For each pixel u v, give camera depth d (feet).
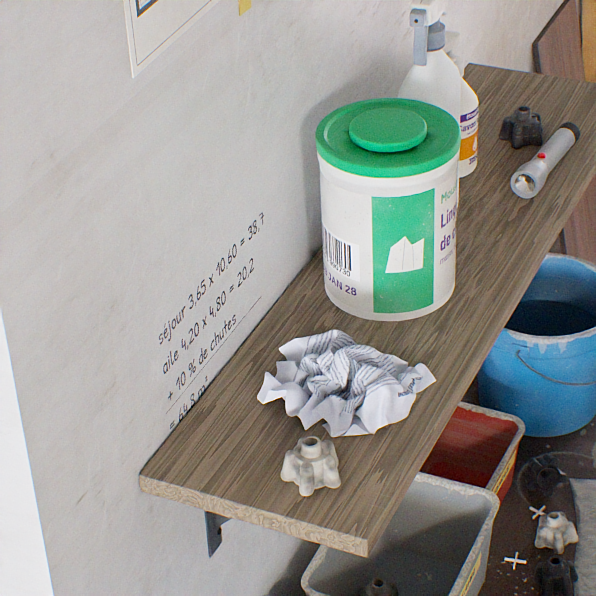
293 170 5.511
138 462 4.873
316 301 5.587
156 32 4.391
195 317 5.029
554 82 6.874
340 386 5.052
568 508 7.001
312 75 5.488
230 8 4.793
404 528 6.760
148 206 4.577
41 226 4.061
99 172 4.275
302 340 5.193
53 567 4.510
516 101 6.747
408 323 5.453
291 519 4.673
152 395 4.863
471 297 5.565
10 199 3.901
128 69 4.302
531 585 6.625
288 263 5.650
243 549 5.836
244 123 5.059
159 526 5.114
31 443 4.248
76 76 4.063
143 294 4.665
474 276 5.672
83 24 4.041
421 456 4.913
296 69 5.349
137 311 4.653
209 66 4.746
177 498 4.846
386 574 6.698
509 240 5.856
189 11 4.543
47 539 4.443
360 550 4.617
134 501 4.905
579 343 7.019
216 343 5.217
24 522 4.414
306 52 5.397
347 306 5.496
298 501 4.731
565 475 7.040
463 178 6.239
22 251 4.003
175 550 5.271
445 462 7.273
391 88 6.250
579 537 6.837
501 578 6.667
